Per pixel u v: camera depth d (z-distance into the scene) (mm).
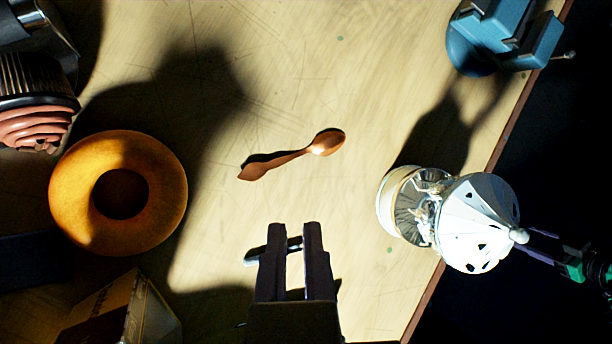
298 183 384
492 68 442
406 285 438
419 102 424
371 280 422
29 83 254
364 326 423
